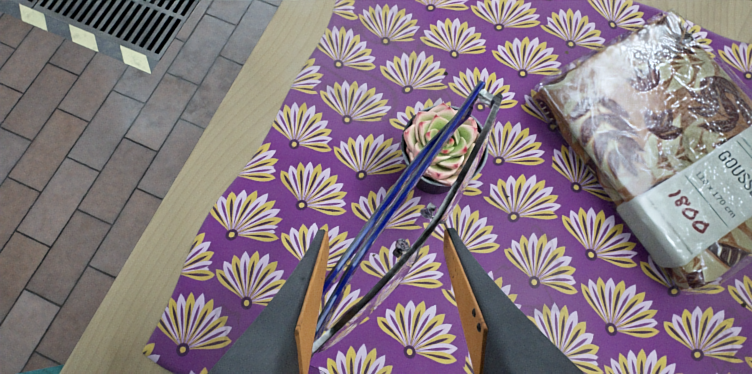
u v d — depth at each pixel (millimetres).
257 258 420
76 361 392
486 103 190
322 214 435
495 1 513
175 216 433
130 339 398
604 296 415
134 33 1416
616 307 412
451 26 501
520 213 437
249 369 98
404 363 395
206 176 445
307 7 507
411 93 476
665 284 419
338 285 172
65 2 1461
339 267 173
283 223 432
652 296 416
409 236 430
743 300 416
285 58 487
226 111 467
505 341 107
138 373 390
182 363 392
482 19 505
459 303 148
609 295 416
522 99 475
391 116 467
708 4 516
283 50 490
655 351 401
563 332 405
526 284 418
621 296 415
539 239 430
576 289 417
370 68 484
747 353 402
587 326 407
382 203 180
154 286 413
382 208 179
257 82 478
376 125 464
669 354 401
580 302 413
